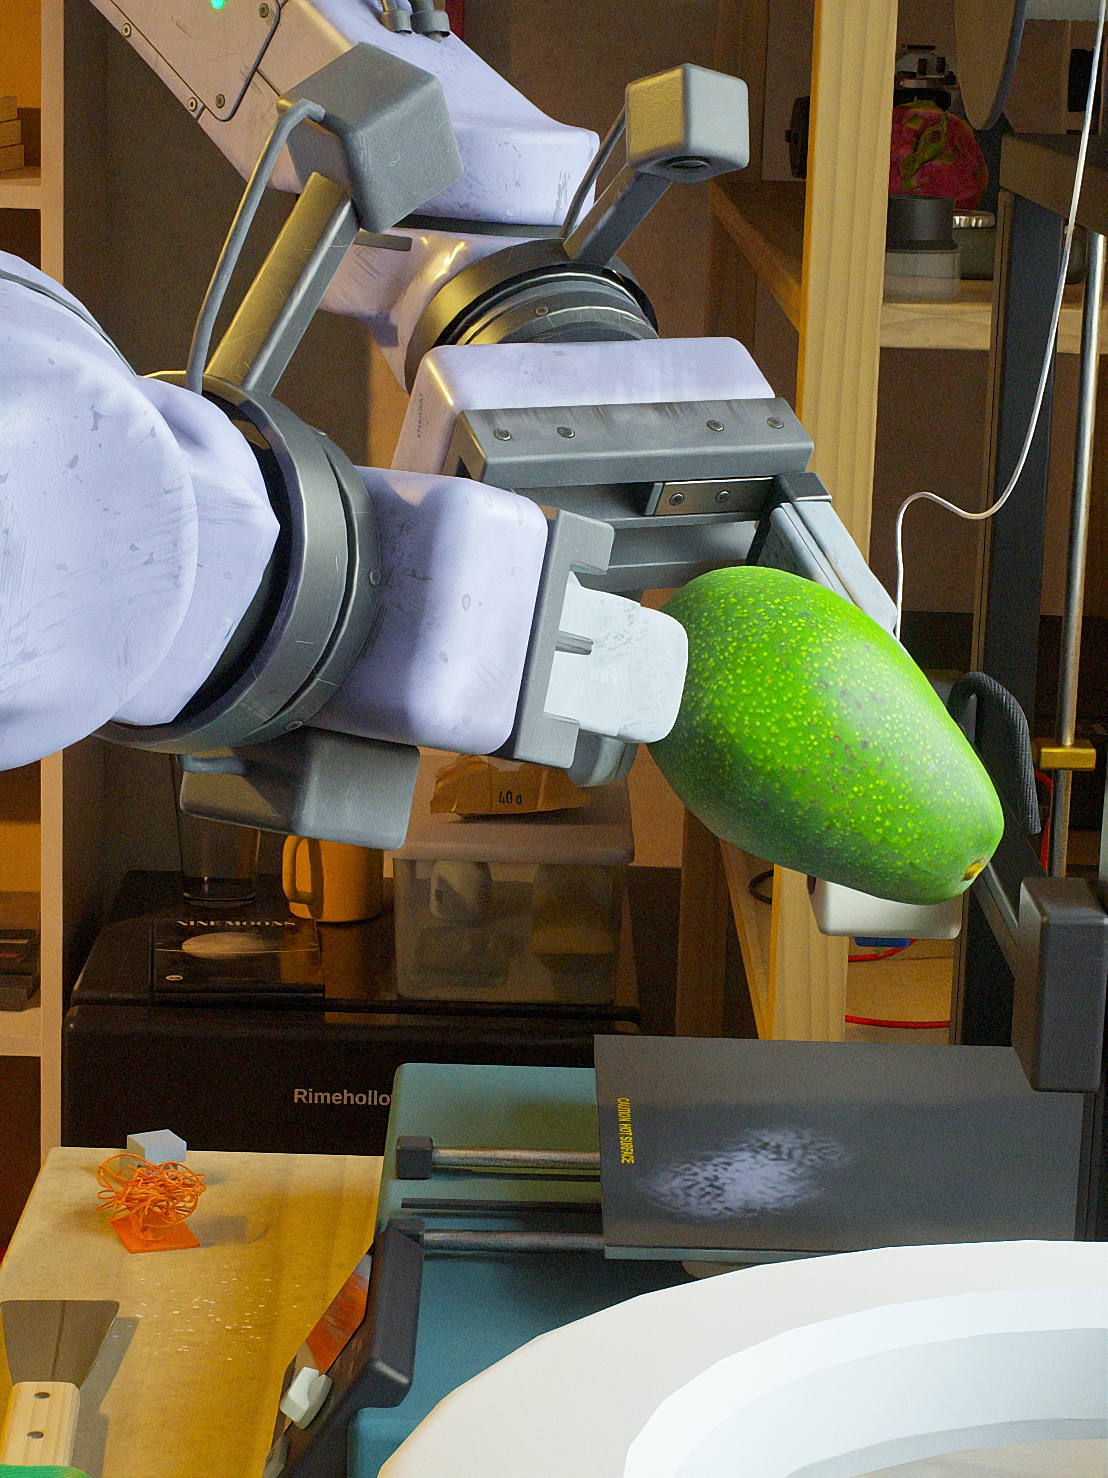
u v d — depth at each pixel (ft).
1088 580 8.041
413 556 2.098
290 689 2.063
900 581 4.089
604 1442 1.073
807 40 9.681
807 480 2.981
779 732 2.637
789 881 5.256
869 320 5.073
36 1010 9.575
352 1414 3.694
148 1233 4.839
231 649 2.040
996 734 4.636
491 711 2.127
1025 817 4.042
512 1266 4.106
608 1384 1.122
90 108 9.303
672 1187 4.044
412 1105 4.670
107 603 1.889
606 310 3.008
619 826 8.879
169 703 2.034
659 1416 1.094
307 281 2.092
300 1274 4.725
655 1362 1.140
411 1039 8.601
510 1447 1.076
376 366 9.873
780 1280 1.224
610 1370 1.135
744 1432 1.129
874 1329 1.179
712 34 9.676
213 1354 4.446
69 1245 4.803
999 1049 4.605
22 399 1.826
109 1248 4.797
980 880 4.028
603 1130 4.234
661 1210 3.968
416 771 2.251
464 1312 3.961
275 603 2.053
